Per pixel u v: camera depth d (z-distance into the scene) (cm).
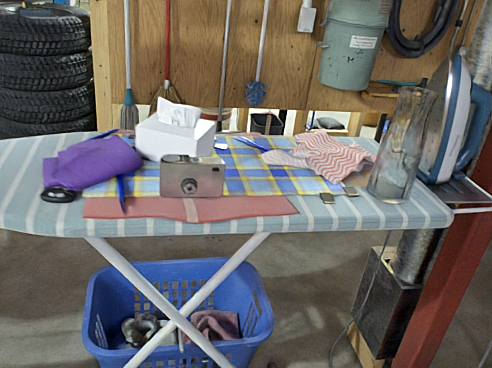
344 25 222.9
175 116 83.1
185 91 256.9
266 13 236.5
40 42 237.0
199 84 256.3
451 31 268.5
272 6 241.4
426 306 123.2
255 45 250.7
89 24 259.2
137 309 166.3
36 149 84.3
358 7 216.2
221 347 122.8
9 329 152.2
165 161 70.0
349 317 173.9
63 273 179.4
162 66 247.1
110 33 233.2
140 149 83.5
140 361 112.5
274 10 242.7
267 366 148.1
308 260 203.5
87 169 73.9
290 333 163.5
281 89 267.4
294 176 84.4
